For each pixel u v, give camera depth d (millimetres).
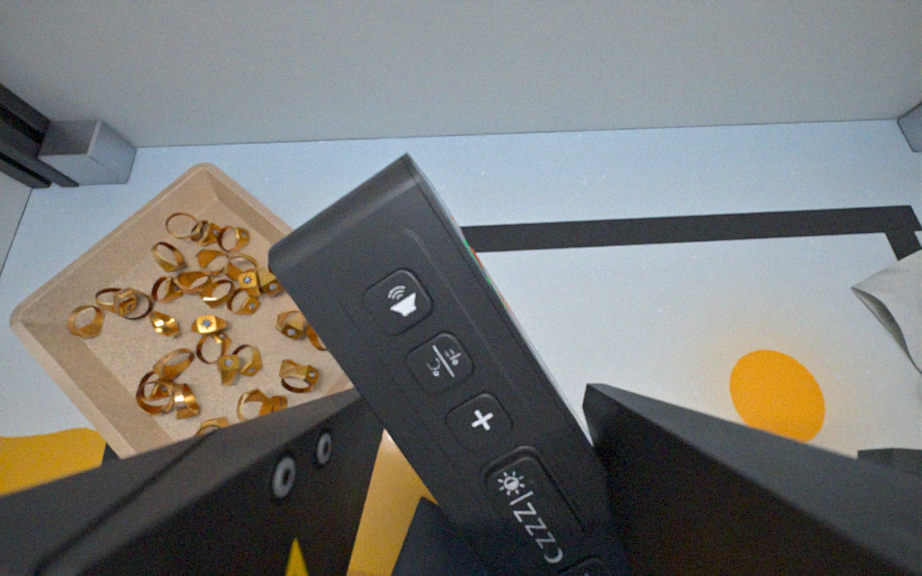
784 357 271
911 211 310
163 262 273
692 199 313
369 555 230
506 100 299
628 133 335
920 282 280
